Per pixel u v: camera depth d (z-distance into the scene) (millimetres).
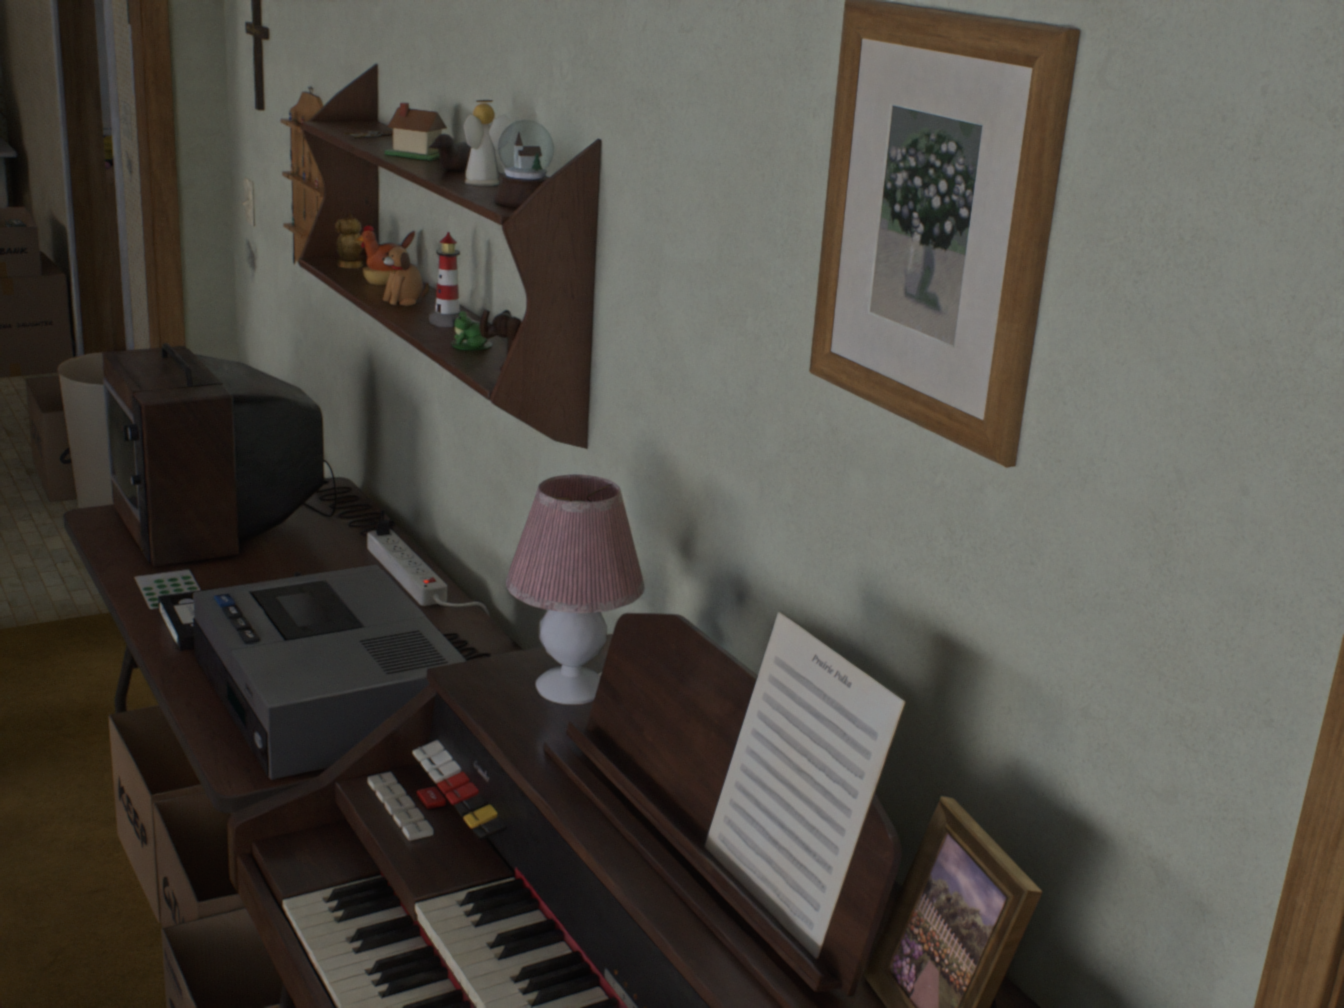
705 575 2242
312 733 2314
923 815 1864
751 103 1985
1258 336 1355
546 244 2354
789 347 1982
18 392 6248
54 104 6321
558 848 1924
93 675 4116
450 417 3018
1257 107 1325
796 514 2017
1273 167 1319
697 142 2109
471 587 3038
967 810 1790
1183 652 1476
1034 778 1683
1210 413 1411
